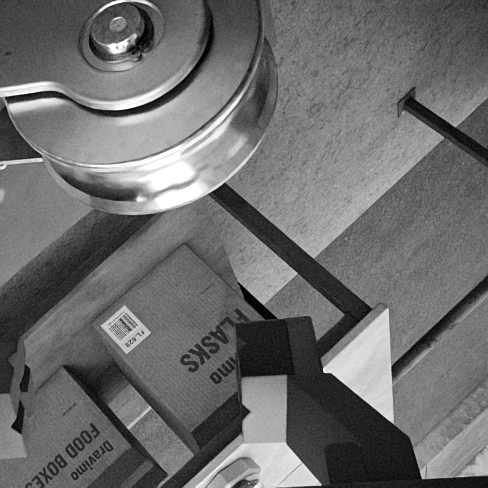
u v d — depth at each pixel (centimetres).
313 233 237.8
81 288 157.2
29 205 35.1
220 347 157.8
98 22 24.7
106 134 24.4
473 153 210.7
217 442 139.2
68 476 161.4
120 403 197.4
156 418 252.0
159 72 24.0
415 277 317.9
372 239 268.0
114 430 162.0
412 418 468.0
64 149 24.7
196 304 162.7
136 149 23.9
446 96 235.0
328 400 14.6
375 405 172.1
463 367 466.3
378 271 289.5
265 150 193.9
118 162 23.9
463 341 428.3
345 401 14.6
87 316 164.4
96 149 24.3
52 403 167.9
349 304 141.7
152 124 24.1
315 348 15.7
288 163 204.2
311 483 179.2
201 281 164.5
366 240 265.5
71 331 164.2
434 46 212.5
